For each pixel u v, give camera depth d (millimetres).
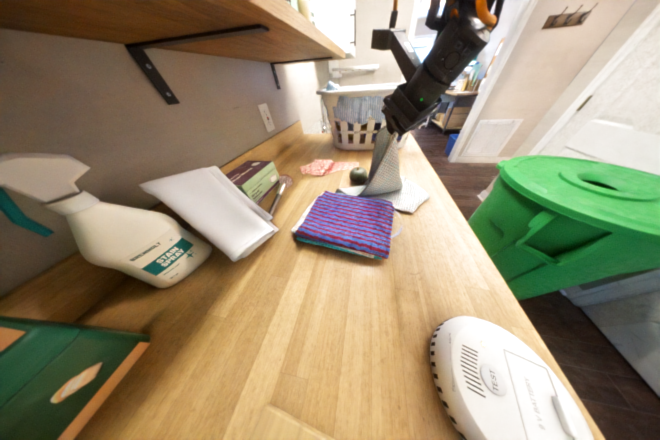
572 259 592
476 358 167
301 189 519
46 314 228
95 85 263
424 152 3065
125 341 197
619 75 892
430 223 369
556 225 623
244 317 242
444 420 160
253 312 246
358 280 275
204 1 168
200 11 189
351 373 189
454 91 3488
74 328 166
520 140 2273
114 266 219
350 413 167
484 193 1830
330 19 1003
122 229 214
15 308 207
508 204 769
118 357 192
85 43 251
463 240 327
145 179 331
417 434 155
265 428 155
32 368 141
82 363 167
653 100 779
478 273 272
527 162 848
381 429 158
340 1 945
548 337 895
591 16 1461
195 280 293
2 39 195
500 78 1853
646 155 787
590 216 534
